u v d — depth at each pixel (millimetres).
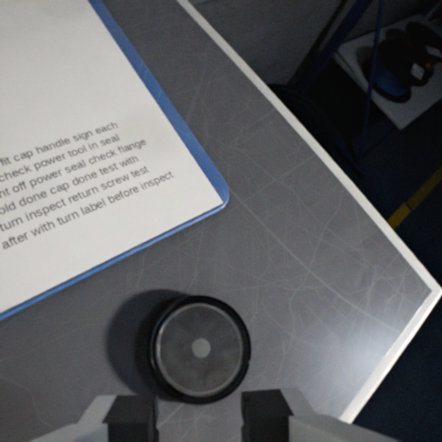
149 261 159
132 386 136
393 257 203
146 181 170
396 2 1654
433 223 1619
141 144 178
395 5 1681
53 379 128
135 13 221
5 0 189
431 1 1773
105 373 135
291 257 182
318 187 207
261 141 208
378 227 209
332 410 156
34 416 122
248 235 180
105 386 133
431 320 1386
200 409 140
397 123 1359
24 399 123
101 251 150
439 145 1892
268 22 1060
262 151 205
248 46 1107
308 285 178
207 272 165
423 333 1348
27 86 171
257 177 196
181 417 137
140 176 170
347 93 1814
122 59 197
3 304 130
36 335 133
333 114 1707
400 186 1649
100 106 179
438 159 1836
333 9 1273
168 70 209
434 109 2027
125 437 68
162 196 169
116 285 150
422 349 1317
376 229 208
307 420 67
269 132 213
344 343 171
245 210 185
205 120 201
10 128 160
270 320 165
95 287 147
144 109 187
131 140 177
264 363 156
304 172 208
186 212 170
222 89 216
